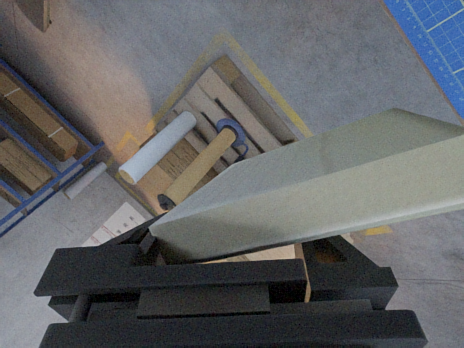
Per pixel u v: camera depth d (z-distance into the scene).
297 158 0.141
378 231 1.651
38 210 2.867
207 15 1.308
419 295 1.840
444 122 0.099
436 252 1.529
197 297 0.089
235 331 0.079
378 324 0.076
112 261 0.099
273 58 1.279
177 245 0.120
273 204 0.101
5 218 2.267
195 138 1.741
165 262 0.124
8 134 2.440
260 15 1.181
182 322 0.082
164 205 1.227
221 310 0.086
